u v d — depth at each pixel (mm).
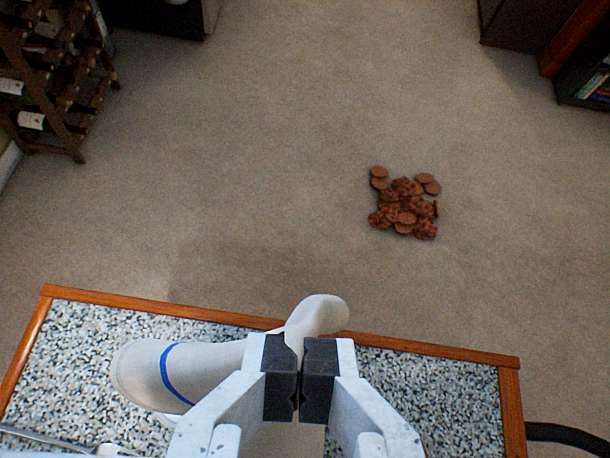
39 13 1387
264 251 1777
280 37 2425
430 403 571
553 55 2505
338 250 1829
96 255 1666
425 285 1810
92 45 1755
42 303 557
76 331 550
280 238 1817
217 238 1775
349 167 2052
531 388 1663
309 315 144
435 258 1880
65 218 1720
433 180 2031
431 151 2177
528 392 1654
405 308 1747
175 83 2147
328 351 112
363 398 97
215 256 1735
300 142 2082
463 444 552
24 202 1727
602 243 2054
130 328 561
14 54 1311
